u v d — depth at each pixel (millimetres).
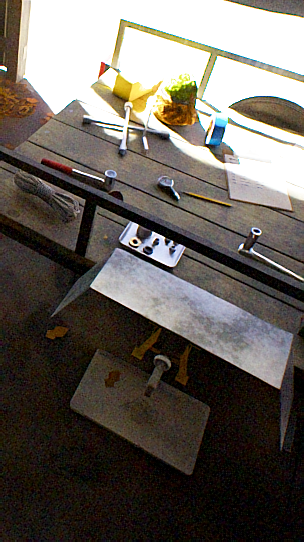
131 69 3673
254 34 4373
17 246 2175
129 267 1326
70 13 4396
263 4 4985
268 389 1756
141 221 1304
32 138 1961
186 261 1531
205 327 1200
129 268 1323
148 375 1736
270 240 1631
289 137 2120
